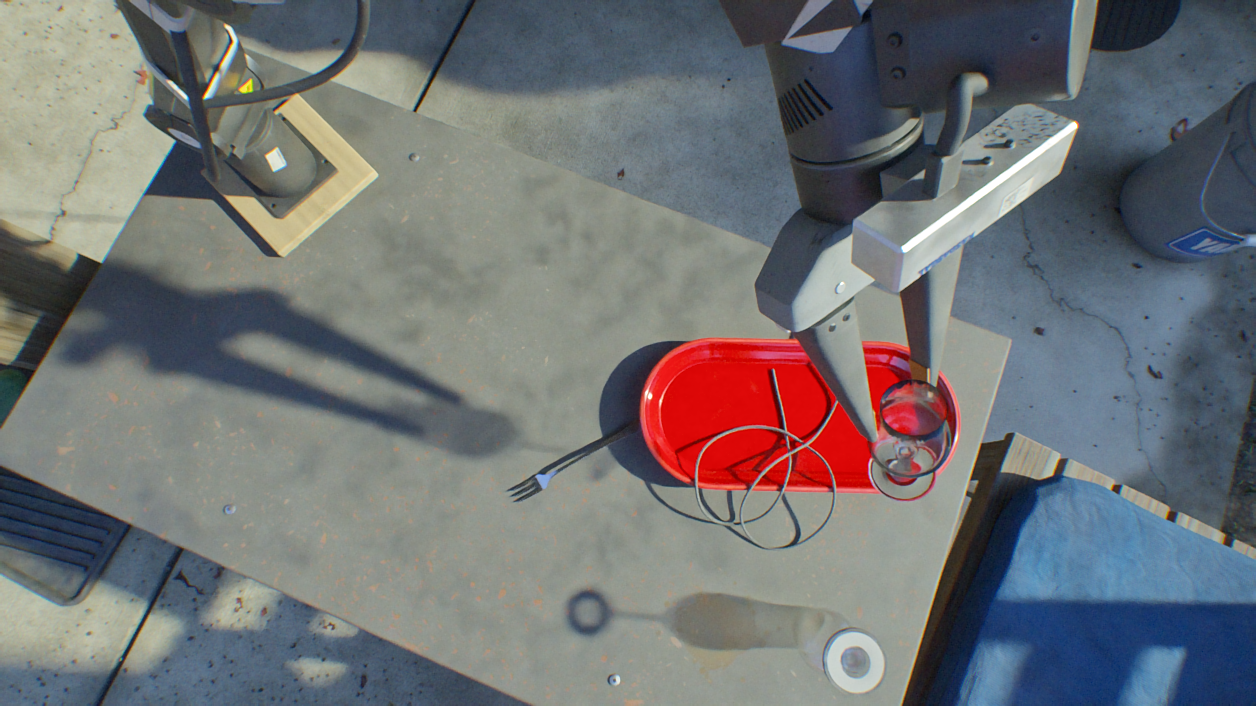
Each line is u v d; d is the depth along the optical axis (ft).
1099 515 2.224
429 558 1.915
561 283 2.087
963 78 0.640
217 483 1.959
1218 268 4.102
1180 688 2.117
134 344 2.046
